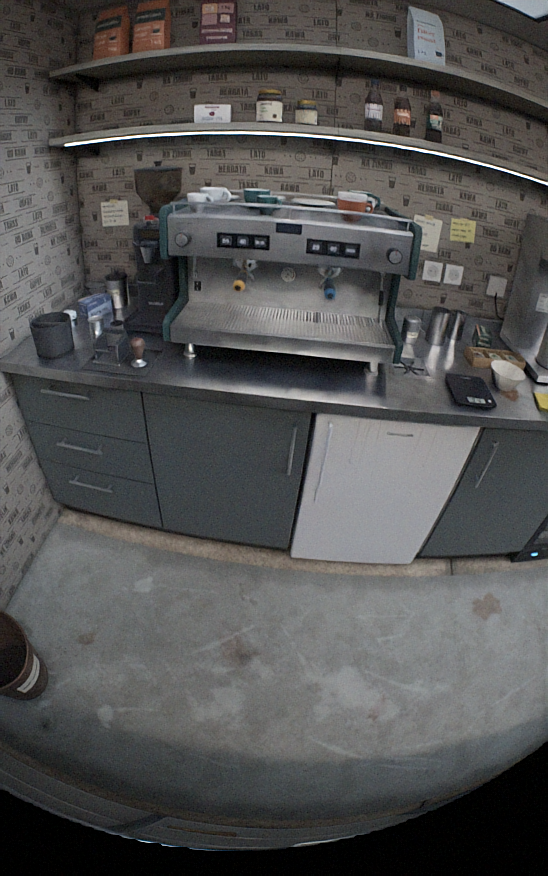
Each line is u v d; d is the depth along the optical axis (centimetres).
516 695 80.2
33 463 150.3
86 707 91.8
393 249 98.1
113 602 134.8
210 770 74.7
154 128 121.2
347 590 142.7
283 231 103.4
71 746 74.9
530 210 128.3
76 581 141.2
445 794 43.4
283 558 159.0
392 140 110.4
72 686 98.6
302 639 123.8
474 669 99.3
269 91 113.2
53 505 166.1
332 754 78.9
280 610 135.8
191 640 123.0
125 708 94.5
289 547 164.2
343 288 127.6
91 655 112.1
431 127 110.3
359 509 133.9
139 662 112.6
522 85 101.7
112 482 149.6
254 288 133.1
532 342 133.7
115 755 75.7
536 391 113.9
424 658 109.6
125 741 82.0
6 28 81.4
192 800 61.4
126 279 165.9
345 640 122.0
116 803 50.0
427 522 132.8
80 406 132.3
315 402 109.9
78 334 144.3
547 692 73.1
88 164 153.3
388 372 124.2
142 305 154.3
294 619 131.9
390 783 61.4
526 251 127.4
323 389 114.9
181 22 116.8
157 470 140.7
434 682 99.0
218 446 129.4
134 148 147.5
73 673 103.6
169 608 135.1
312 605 137.3
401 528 136.2
